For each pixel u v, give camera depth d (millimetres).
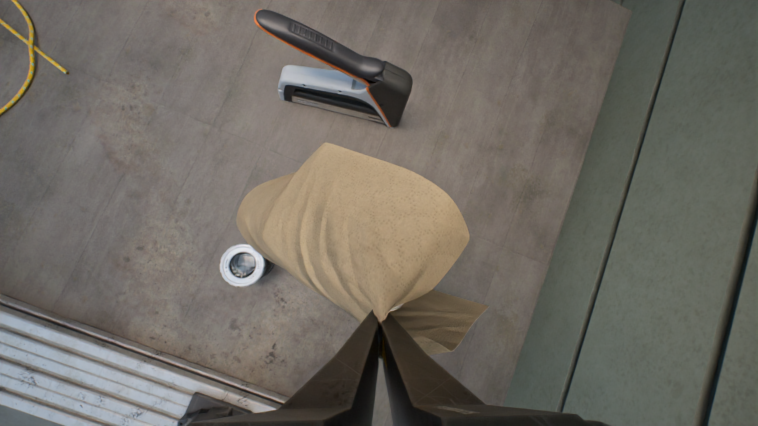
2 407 1094
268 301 363
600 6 443
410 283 113
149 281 351
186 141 367
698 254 371
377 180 140
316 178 167
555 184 414
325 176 163
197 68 375
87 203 350
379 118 377
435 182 396
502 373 386
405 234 117
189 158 366
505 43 422
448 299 257
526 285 398
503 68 419
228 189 368
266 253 225
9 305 323
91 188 352
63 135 353
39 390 304
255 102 379
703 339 334
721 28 458
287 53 388
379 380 369
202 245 360
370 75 278
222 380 339
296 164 379
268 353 358
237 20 385
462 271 390
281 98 377
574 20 437
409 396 64
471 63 414
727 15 457
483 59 417
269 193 248
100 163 355
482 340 386
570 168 418
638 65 597
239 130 375
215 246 361
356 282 120
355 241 126
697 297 354
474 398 63
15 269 337
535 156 414
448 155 401
